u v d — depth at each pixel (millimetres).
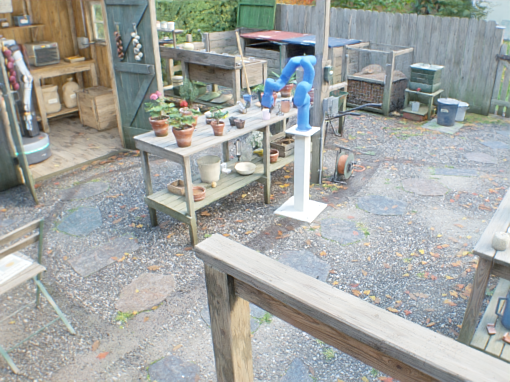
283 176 4618
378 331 896
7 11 5286
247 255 1132
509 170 4932
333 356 2418
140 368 2294
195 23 8447
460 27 6709
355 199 4174
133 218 3738
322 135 4240
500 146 5660
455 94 7139
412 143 5665
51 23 5809
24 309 2651
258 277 1051
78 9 5865
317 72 3998
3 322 2527
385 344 875
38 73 5347
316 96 4099
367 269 3177
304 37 7604
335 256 3321
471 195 4326
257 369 2328
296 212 3882
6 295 2758
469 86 6958
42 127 5634
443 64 7079
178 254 3265
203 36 8313
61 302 2732
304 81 3394
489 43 6540
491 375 792
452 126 6371
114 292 2848
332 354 2429
